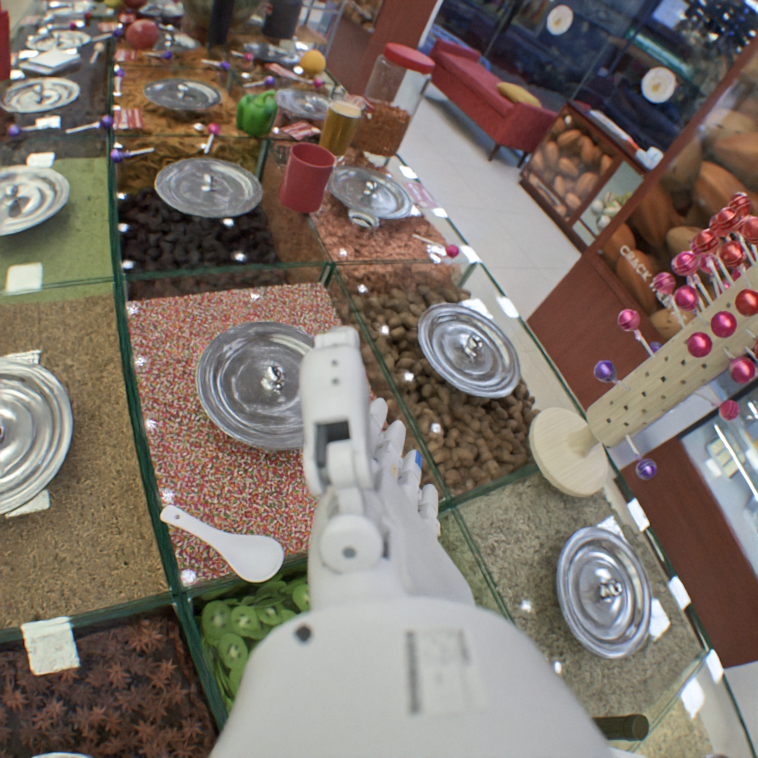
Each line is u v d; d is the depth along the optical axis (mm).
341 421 127
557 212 3335
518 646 81
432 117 3909
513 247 2884
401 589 116
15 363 429
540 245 3066
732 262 345
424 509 241
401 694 66
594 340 2056
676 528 1663
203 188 722
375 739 59
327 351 139
